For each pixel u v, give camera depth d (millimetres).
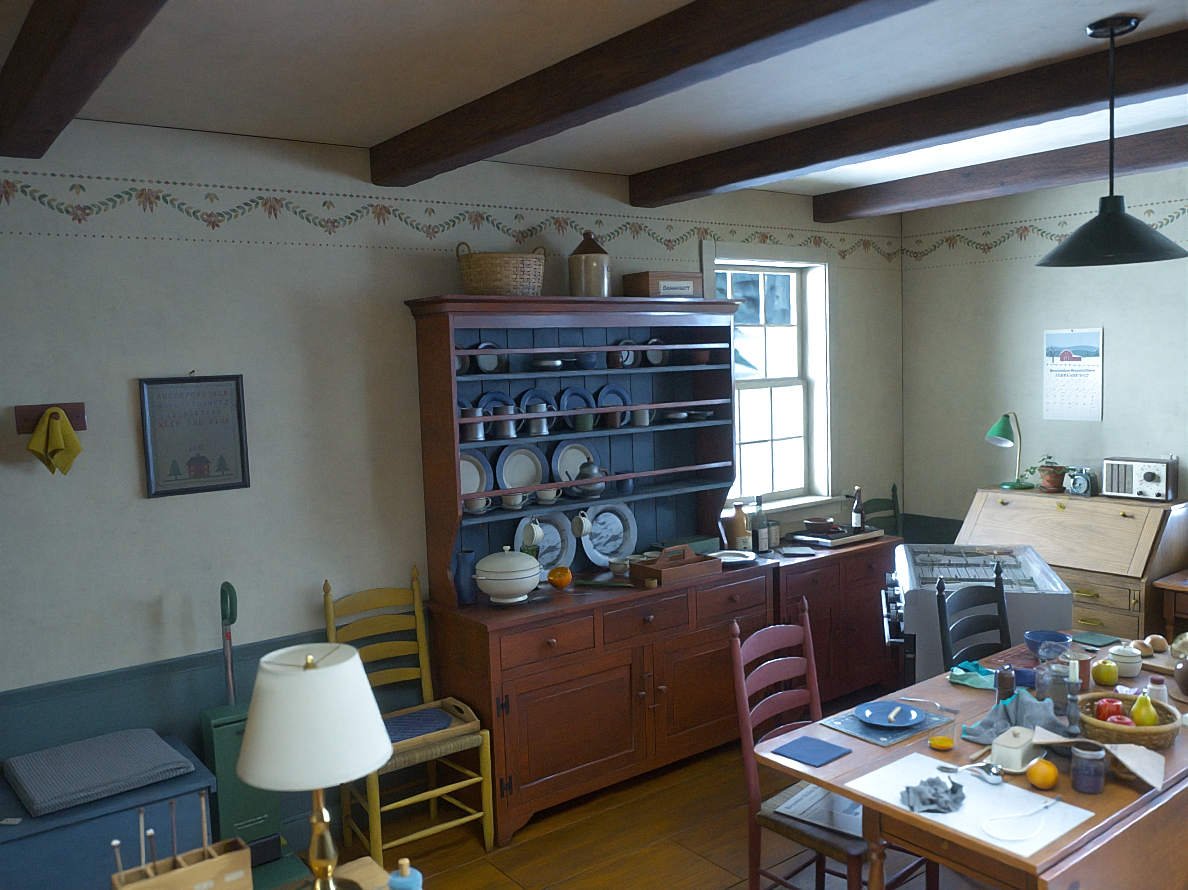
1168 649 3249
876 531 5086
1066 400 4974
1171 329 4551
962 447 5477
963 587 3477
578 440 4313
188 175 3312
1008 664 3005
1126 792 2277
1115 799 2244
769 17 2097
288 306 3543
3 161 2984
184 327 3331
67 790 2784
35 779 2866
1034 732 2477
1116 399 4780
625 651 3960
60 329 3103
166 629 3345
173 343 3312
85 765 2960
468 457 3987
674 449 4681
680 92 3072
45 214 3060
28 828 2657
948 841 2249
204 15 2249
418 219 3834
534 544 3950
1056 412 5022
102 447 3196
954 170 4524
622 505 4484
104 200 3160
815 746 2611
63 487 3132
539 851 3612
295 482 3593
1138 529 4379
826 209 5133
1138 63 2679
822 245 5267
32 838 2680
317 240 3593
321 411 3638
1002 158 4315
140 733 3214
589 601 3831
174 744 3235
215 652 3440
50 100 2395
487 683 3604
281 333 3533
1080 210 4843
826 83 3015
